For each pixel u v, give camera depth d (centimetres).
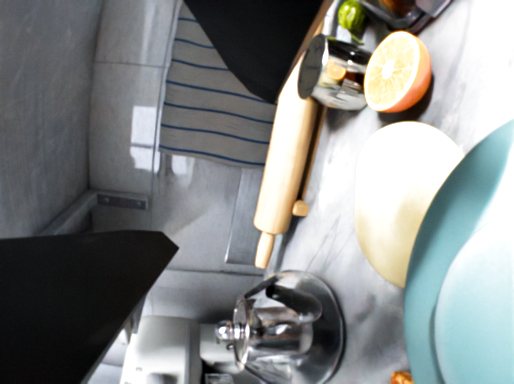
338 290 27.3
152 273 6.6
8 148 24.3
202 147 49.4
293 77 32.5
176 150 48.5
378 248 17.9
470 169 6.1
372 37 24.8
